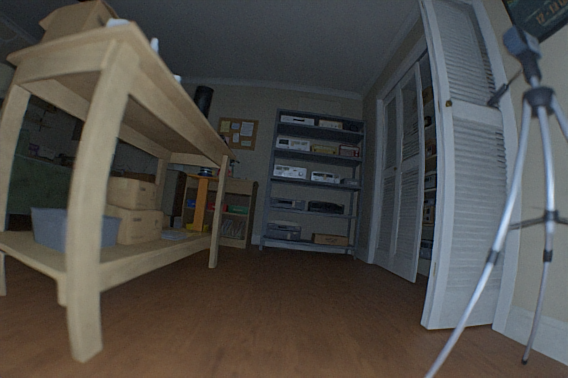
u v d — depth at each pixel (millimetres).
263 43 2579
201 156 1796
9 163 484
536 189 693
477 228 883
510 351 550
